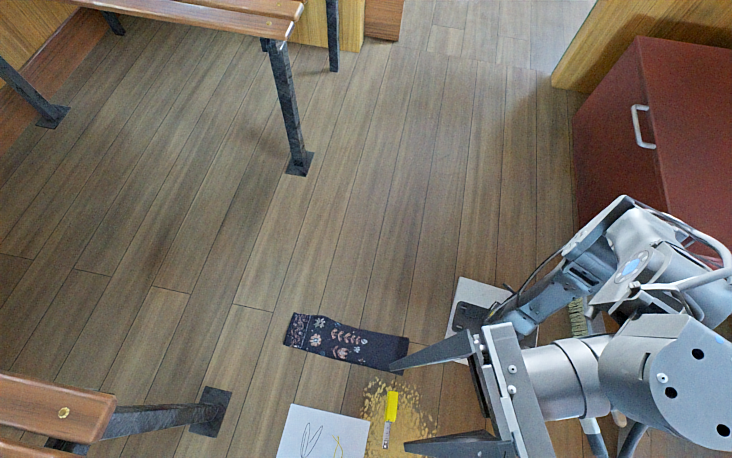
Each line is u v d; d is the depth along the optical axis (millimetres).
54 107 1099
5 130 1012
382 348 823
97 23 1221
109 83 1158
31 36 1039
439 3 1405
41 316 833
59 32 1102
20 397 368
